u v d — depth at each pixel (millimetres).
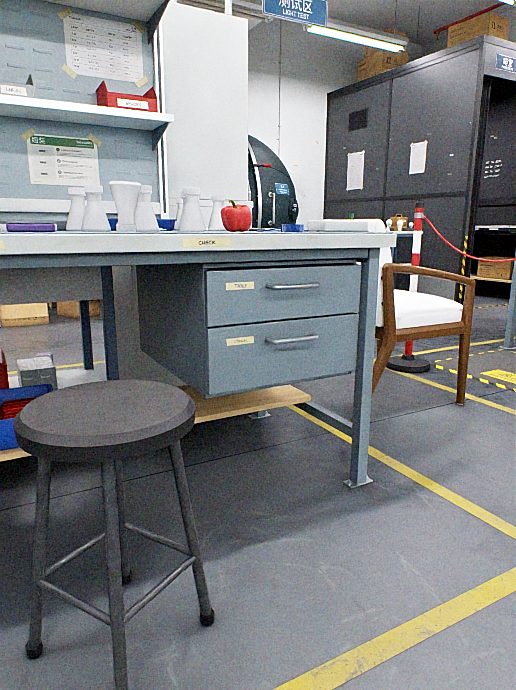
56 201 1582
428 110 4972
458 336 3743
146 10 1535
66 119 1529
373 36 4878
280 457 1759
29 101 1349
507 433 1975
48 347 3336
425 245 5193
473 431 1993
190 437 1922
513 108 5836
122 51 1603
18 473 1635
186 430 836
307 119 6245
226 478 1610
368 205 5877
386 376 2725
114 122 1569
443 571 1179
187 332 1346
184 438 1913
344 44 6282
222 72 1881
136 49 1622
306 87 6148
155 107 1521
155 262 1110
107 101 1457
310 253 1307
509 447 1849
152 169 1726
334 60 6260
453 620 1031
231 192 1998
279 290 1299
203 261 1165
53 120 1544
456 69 4643
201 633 995
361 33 4806
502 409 2234
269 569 1183
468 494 1521
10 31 1449
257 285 1264
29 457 1749
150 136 1700
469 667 922
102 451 735
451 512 1424
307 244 1243
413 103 5128
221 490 1536
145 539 1294
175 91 1812
